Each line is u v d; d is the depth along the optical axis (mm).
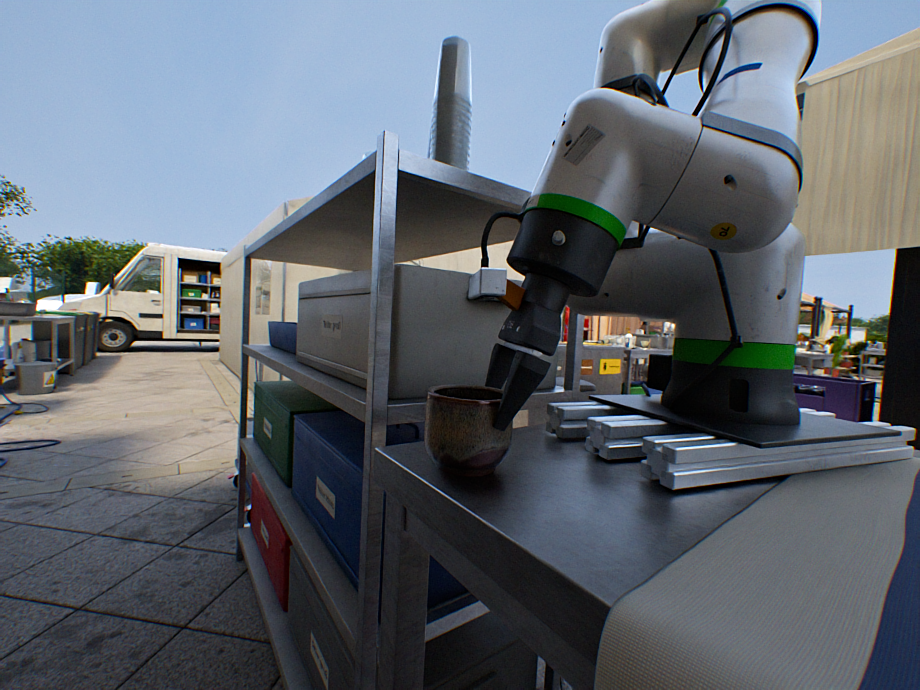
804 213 1858
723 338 496
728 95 419
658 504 358
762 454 423
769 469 429
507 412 375
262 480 1266
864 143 1705
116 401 4411
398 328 652
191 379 6039
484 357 757
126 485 2349
